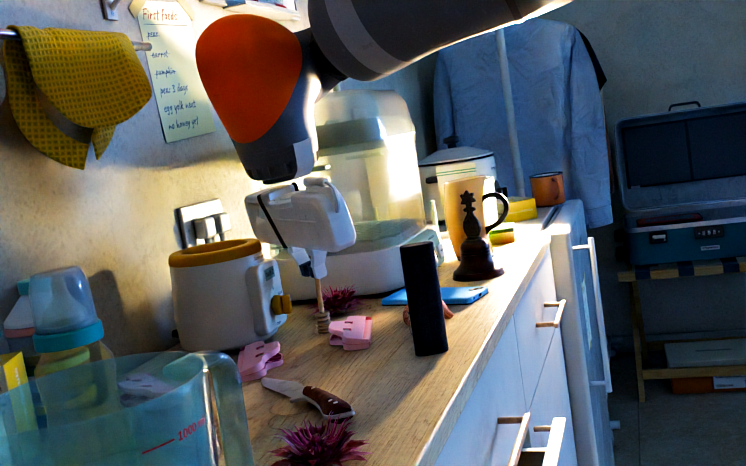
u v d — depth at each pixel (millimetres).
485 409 883
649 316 3355
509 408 1019
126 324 1044
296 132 969
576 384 1677
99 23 1058
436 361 863
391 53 836
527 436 1148
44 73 856
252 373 894
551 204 1995
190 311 1012
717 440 2449
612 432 2495
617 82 3244
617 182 3306
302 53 968
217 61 931
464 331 965
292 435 637
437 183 1922
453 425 729
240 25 922
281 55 938
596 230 3362
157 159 1152
